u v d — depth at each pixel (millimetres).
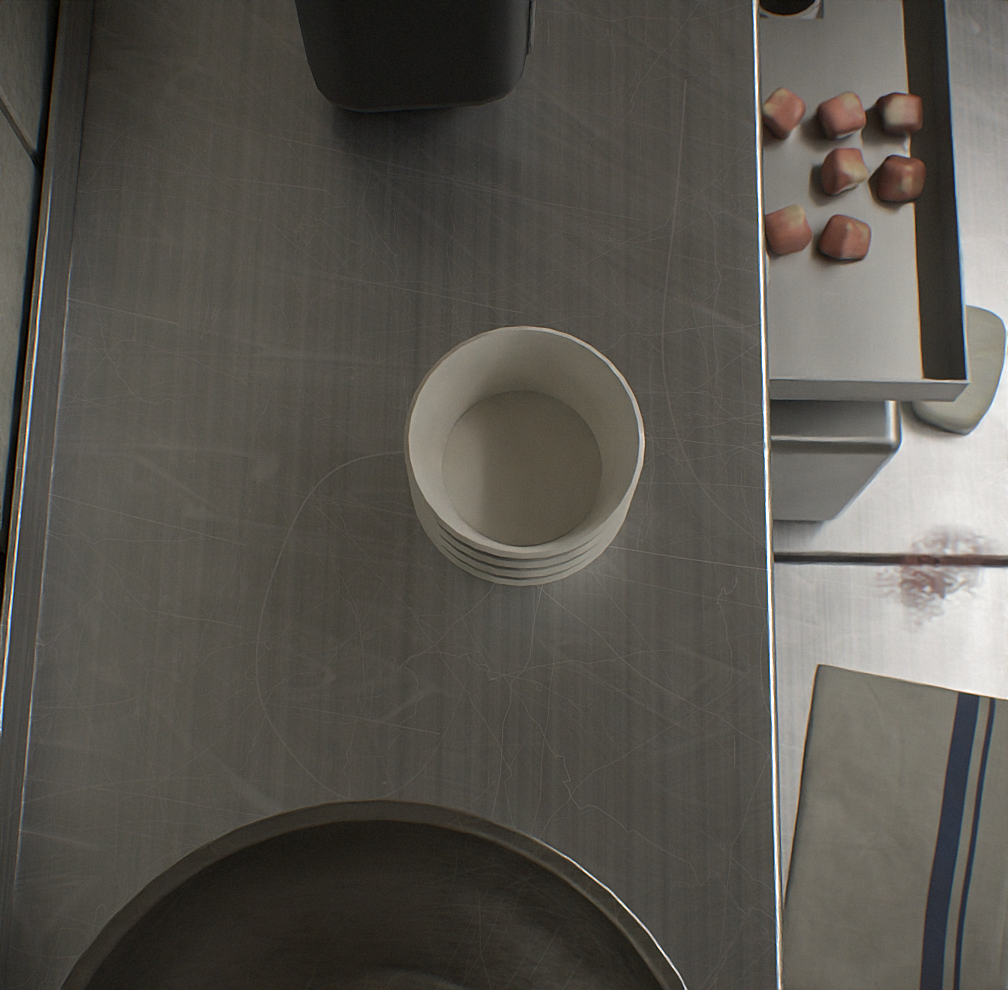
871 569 1528
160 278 641
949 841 1460
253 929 509
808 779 1473
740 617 606
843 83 1291
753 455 622
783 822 1469
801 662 1506
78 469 622
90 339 635
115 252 644
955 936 1439
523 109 659
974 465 1553
